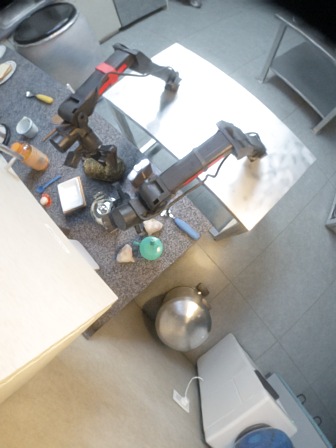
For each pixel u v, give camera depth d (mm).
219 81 885
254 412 889
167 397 1128
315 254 1726
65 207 989
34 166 959
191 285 1870
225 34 1685
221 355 1596
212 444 919
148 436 767
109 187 1002
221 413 1030
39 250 359
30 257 320
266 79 1675
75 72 1371
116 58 540
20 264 285
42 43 1014
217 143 540
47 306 273
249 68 1691
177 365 1605
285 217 1748
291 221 1742
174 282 1885
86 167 933
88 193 1014
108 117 1885
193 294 1546
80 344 908
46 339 229
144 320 1775
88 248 1025
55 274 348
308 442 910
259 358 1825
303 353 1771
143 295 1920
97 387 786
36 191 1045
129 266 1007
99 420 660
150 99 930
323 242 1710
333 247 1697
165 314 1394
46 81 1018
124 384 933
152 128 937
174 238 979
